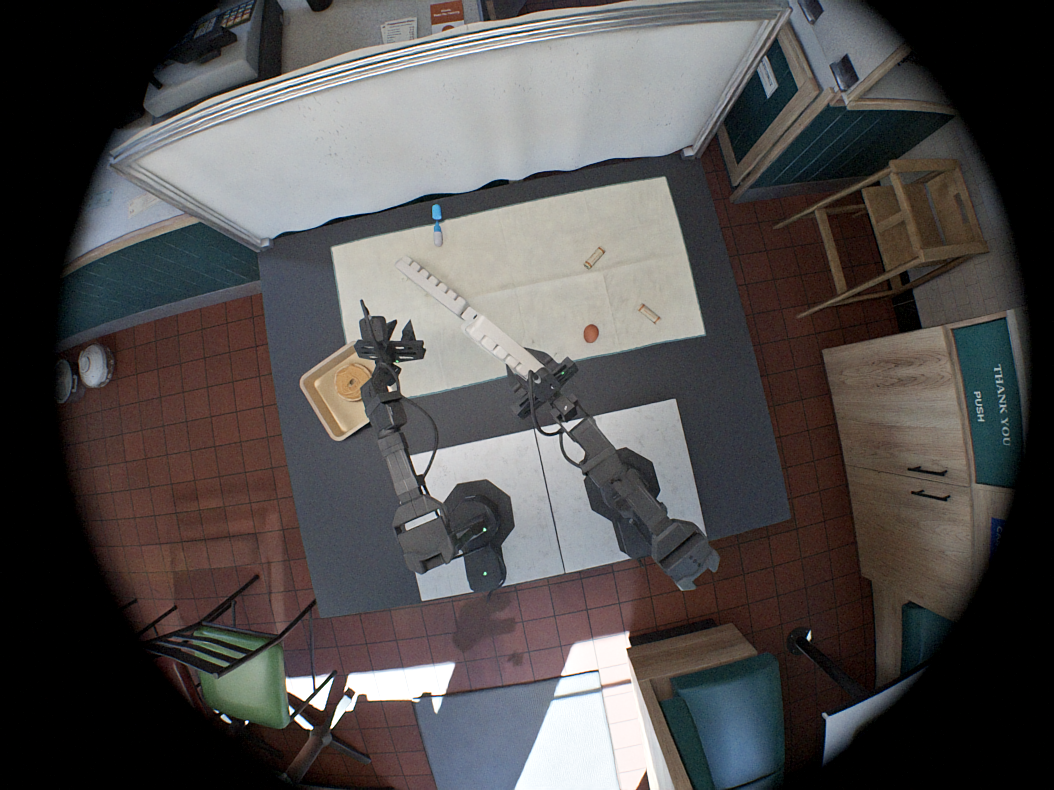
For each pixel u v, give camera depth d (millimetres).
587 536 1185
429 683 1868
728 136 1900
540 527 1187
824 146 1584
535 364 874
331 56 1179
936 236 1515
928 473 1345
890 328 2018
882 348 1545
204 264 1590
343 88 784
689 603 1903
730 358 1244
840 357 1807
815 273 2041
